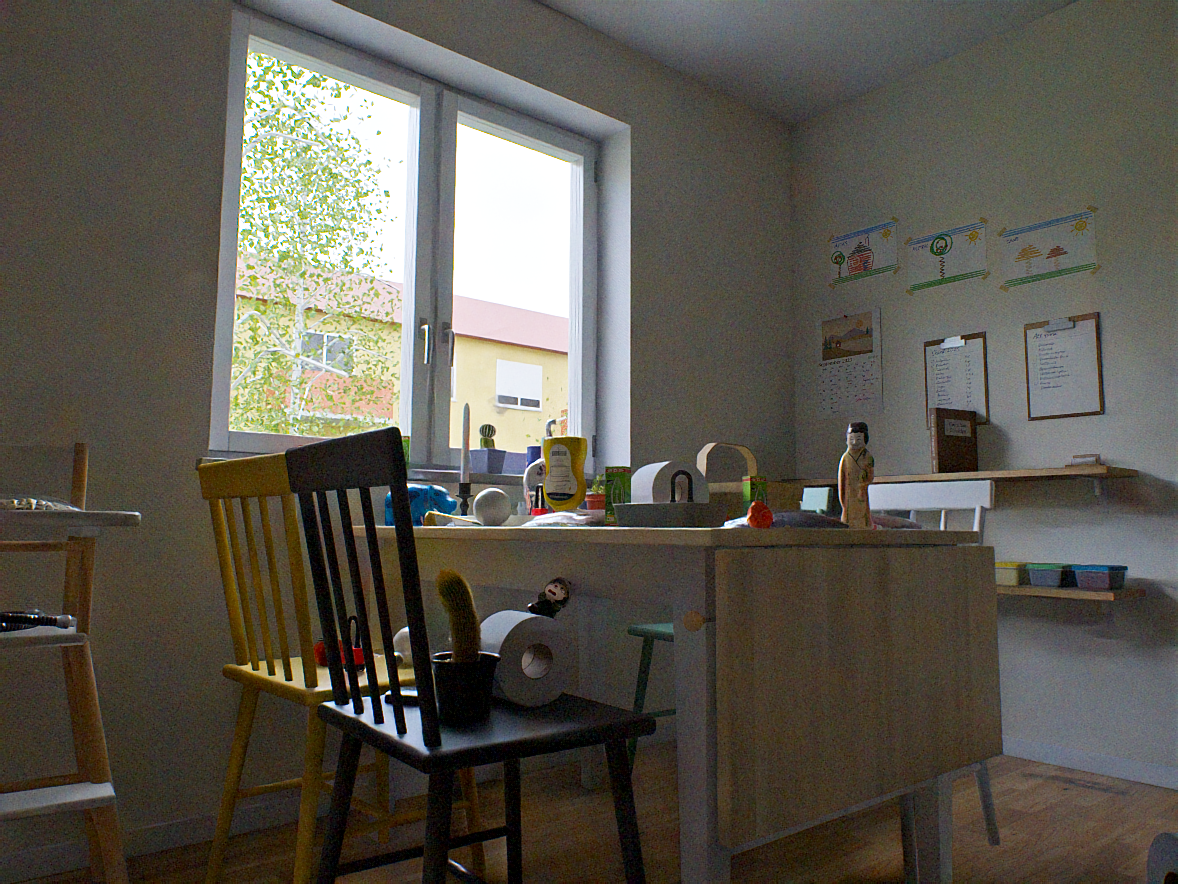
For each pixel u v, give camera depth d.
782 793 1.221
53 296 1.898
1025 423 2.875
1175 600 2.509
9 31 1.883
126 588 1.947
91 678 1.432
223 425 2.262
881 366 3.301
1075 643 2.708
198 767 2.016
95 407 1.935
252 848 1.963
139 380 1.997
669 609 3.045
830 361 3.482
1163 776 2.491
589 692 2.451
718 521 1.389
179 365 2.056
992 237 3.007
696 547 1.278
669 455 3.104
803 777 1.254
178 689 2.001
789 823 1.226
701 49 3.144
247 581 2.120
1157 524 2.558
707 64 3.245
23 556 1.826
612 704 2.843
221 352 2.273
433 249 2.742
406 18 2.534
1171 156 2.599
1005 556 2.894
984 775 1.993
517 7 2.807
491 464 2.613
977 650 1.616
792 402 3.598
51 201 1.910
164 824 1.950
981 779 1.994
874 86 3.396
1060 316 2.813
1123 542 2.624
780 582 1.254
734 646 1.180
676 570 1.307
